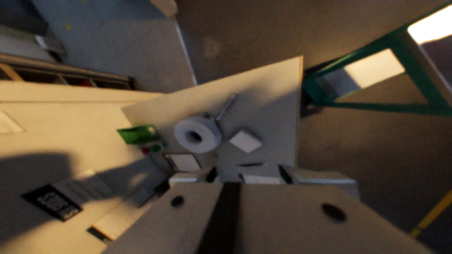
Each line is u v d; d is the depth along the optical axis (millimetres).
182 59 1101
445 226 920
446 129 670
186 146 329
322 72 434
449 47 175
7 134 260
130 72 1466
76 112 361
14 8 1395
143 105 398
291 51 767
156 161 587
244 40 838
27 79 958
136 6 1025
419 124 702
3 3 1335
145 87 1493
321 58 728
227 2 772
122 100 477
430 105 247
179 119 361
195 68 1094
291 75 195
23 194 269
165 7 861
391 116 733
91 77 1171
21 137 275
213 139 277
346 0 589
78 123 363
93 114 397
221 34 876
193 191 56
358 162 939
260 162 317
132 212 476
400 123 732
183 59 1097
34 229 279
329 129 905
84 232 352
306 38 711
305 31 698
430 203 882
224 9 796
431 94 220
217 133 283
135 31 1151
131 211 473
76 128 358
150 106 386
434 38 177
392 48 215
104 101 422
